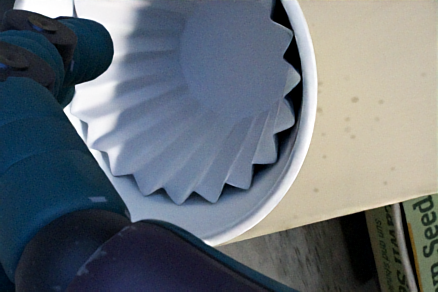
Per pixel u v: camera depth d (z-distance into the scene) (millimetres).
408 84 250
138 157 252
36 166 77
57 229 70
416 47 246
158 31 265
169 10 259
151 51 264
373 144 261
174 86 273
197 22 270
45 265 68
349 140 265
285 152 211
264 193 205
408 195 260
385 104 255
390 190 262
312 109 188
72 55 117
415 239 819
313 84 186
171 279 63
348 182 269
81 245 68
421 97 249
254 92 267
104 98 255
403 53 248
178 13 264
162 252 65
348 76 259
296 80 212
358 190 268
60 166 77
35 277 68
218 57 270
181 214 231
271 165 220
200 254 67
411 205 818
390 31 248
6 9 282
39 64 99
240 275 66
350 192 270
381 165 262
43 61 101
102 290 63
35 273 68
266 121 246
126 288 63
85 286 64
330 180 272
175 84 275
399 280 875
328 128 267
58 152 79
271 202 200
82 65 122
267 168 222
